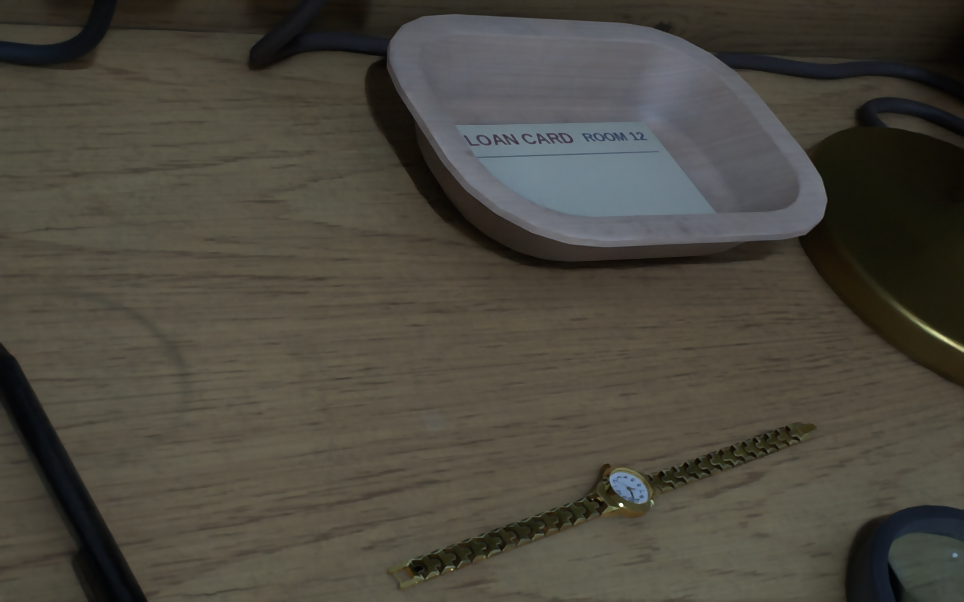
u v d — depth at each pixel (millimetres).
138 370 522
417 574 503
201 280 561
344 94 668
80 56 600
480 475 546
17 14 617
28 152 574
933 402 671
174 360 531
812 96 814
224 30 665
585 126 704
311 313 570
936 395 675
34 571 456
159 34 650
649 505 558
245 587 479
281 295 571
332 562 497
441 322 592
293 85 660
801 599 562
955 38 884
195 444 509
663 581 543
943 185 756
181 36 655
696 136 722
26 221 550
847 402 649
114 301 539
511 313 611
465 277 615
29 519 467
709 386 624
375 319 580
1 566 453
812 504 598
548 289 629
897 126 825
